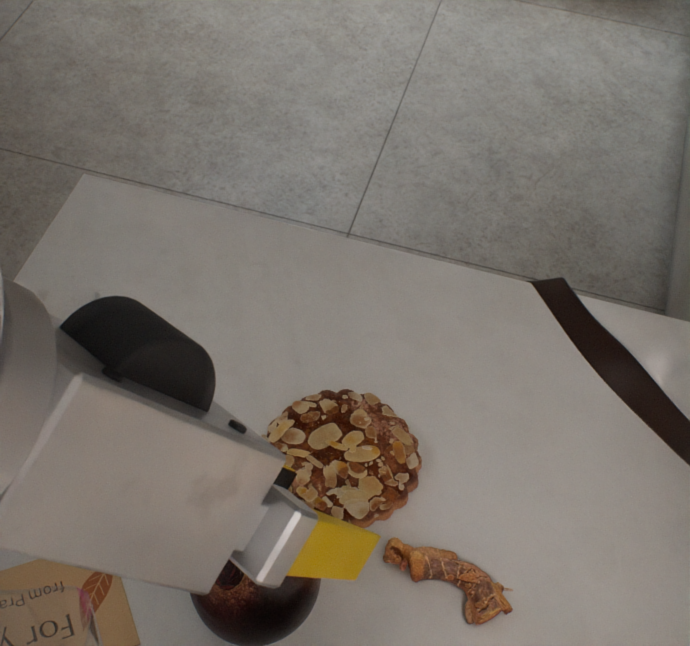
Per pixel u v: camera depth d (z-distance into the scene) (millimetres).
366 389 696
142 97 2309
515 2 2624
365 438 653
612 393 706
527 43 2518
